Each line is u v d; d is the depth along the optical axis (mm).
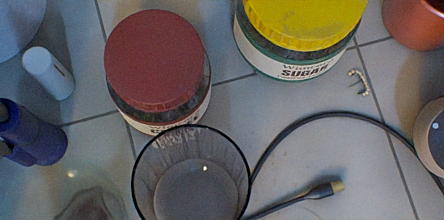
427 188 494
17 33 486
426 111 452
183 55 403
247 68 514
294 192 491
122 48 403
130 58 401
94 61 511
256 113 505
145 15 409
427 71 518
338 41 435
